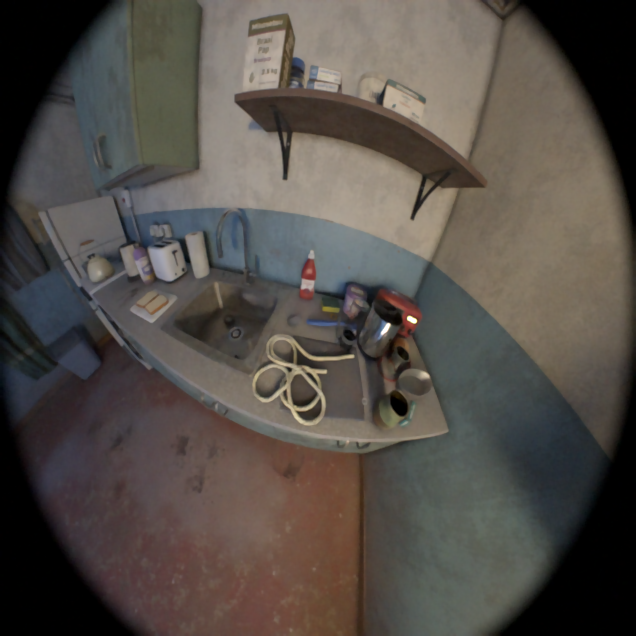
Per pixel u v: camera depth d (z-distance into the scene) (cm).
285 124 33.7
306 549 38.4
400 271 65.2
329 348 51.6
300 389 38.1
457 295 40.4
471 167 19.8
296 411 33.2
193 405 82.9
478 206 28.9
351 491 66.3
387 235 57.5
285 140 41.7
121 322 30.2
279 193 54.2
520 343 15.3
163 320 39.9
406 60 17.6
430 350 51.7
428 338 54.6
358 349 53.7
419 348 59.8
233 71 23.8
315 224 60.3
